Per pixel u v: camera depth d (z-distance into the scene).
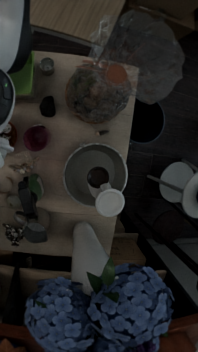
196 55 1.409
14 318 0.533
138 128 1.277
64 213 0.718
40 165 0.670
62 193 0.702
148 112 1.139
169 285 0.753
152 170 1.549
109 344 0.289
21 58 0.258
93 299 0.295
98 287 0.310
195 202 1.153
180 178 1.444
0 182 0.658
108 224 0.754
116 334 0.247
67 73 0.620
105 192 0.494
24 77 0.587
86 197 0.667
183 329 0.472
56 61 0.605
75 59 0.614
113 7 0.554
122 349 0.276
